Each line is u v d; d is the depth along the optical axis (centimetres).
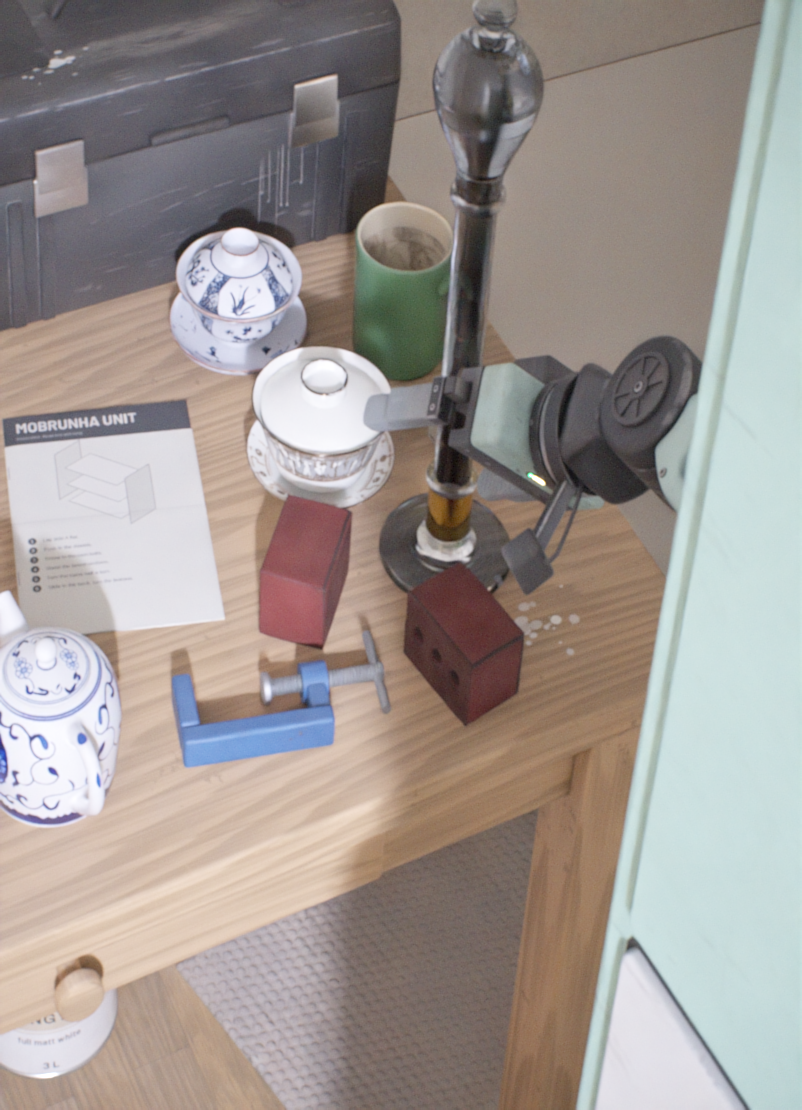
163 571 162.7
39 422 172.2
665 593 56.0
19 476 168.1
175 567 163.1
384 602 162.7
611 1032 64.0
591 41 228.9
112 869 145.1
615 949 63.3
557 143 232.4
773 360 48.6
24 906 142.7
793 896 53.4
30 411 173.3
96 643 158.0
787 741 51.9
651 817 58.7
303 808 149.6
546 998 183.0
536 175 232.7
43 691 143.0
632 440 135.9
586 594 164.8
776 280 47.7
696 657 54.6
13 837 146.2
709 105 240.0
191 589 161.8
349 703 156.1
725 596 52.7
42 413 173.3
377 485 167.3
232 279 174.5
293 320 181.3
